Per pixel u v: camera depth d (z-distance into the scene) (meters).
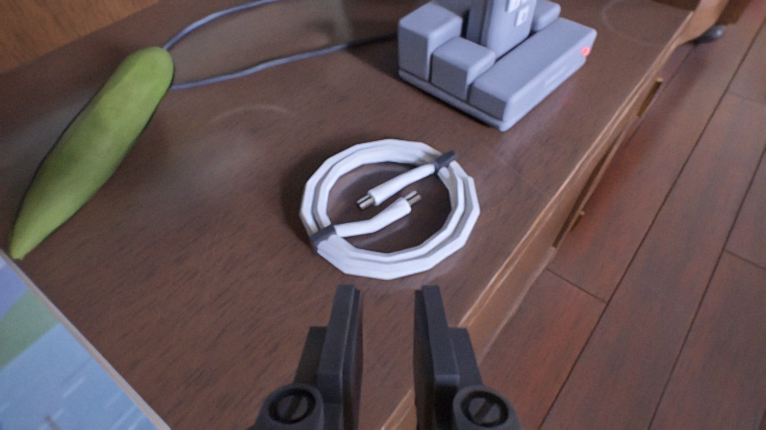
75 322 0.213
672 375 0.621
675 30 0.349
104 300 0.220
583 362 0.637
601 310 0.686
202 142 0.291
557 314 0.685
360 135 0.288
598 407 0.599
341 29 0.374
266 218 0.248
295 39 0.367
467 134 0.284
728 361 0.629
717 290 0.699
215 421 0.182
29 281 0.228
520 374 0.631
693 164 0.869
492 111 0.271
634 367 0.630
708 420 0.583
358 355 0.110
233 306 0.215
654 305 0.688
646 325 0.668
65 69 0.354
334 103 0.311
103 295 0.222
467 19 0.287
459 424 0.076
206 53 0.360
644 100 0.430
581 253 0.752
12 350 0.201
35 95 0.333
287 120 0.301
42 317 0.210
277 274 0.225
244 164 0.276
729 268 0.722
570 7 0.379
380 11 0.390
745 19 1.189
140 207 0.258
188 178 0.271
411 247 0.231
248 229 0.244
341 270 0.225
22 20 0.348
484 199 0.250
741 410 0.589
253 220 0.248
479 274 0.219
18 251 0.225
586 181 0.484
